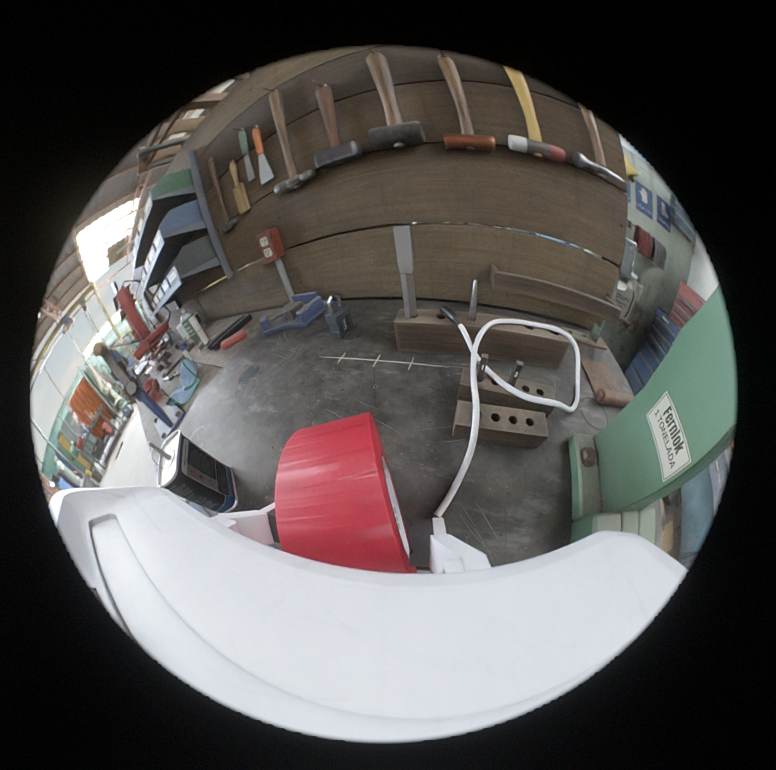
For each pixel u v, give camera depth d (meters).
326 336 0.433
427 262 0.410
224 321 0.783
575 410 0.215
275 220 0.393
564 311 0.347
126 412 2.031
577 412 0.213
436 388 0.287
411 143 0.171
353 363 0.352
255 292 0.641
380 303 0.509
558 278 0.299
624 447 0.103
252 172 0.243
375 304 0.509
